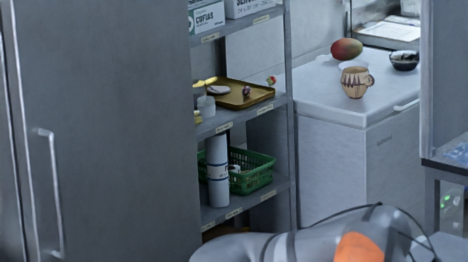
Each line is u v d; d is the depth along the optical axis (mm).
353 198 5170
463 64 4765
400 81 5381
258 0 4923
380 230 2617
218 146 4925
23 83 3591
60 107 3715
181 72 4080
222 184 4981
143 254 4110
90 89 3793
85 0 3708
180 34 4042
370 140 5072
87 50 3753
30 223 3743
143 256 4112
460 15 4681
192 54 5237
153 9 3928
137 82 3938
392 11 6236
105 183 3917
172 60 4038
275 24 5608
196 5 4725
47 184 3735
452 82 4727
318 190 5284
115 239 3998
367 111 5053
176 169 4152
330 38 5935
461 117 4829
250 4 4894
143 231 4089
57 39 3655
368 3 6077
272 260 2765
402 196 5338
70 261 3866
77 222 3858
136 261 4091
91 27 3747
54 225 3787
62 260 3840
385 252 2587
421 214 5485
